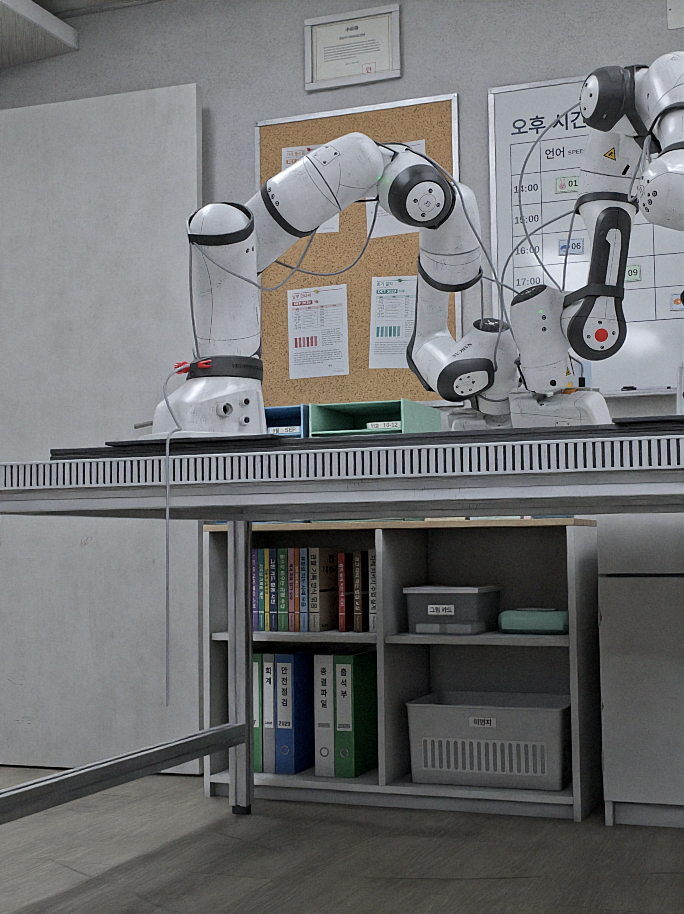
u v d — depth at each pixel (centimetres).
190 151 387.4
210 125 401.9
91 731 385.7
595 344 222.2
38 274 402.1
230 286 211.1
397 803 327.1
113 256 393.8
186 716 375.8
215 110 401.6
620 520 304.6
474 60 372.0
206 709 344.8
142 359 388.2
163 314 386.9
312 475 192.4
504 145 365.8
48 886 254.8
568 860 270.6
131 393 388.7
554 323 230.6
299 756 346.4
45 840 295.0
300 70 391.9
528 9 367.1
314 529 337.0
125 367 389.9
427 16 378.1
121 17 416.3
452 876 258.8
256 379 214.6
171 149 389.6
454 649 361.6
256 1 398.9
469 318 367.5
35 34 407.6
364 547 373.2
